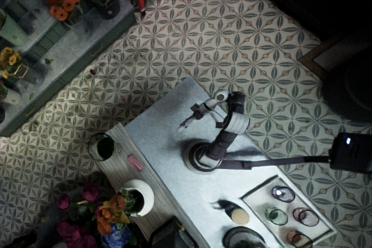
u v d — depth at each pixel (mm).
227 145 616
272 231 822
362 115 1242
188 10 1799
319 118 1400
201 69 1705
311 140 1402
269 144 1483
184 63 1759
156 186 869
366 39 1361
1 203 2288
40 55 1977
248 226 871
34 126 2248
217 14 1710
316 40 1455
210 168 813
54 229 1684
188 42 1767
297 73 1472
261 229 854
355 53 1373
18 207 2200
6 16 1575
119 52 1988
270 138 1485
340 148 476
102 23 1838
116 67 1981
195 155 837
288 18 1530
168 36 1835
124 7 1779
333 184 1337
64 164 2061
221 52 1666
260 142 1503
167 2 1875
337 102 1312
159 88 1811
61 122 2131
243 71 1595
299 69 1471
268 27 1569
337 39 1413
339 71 1296
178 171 993
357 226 1276
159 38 1863
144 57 1892
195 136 984
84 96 2069
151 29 1899
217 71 1660
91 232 1227
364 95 1132
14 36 1714
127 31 1983
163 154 1027
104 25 1829
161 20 1875
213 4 1730
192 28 1769
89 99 2045
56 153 2109
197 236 794
